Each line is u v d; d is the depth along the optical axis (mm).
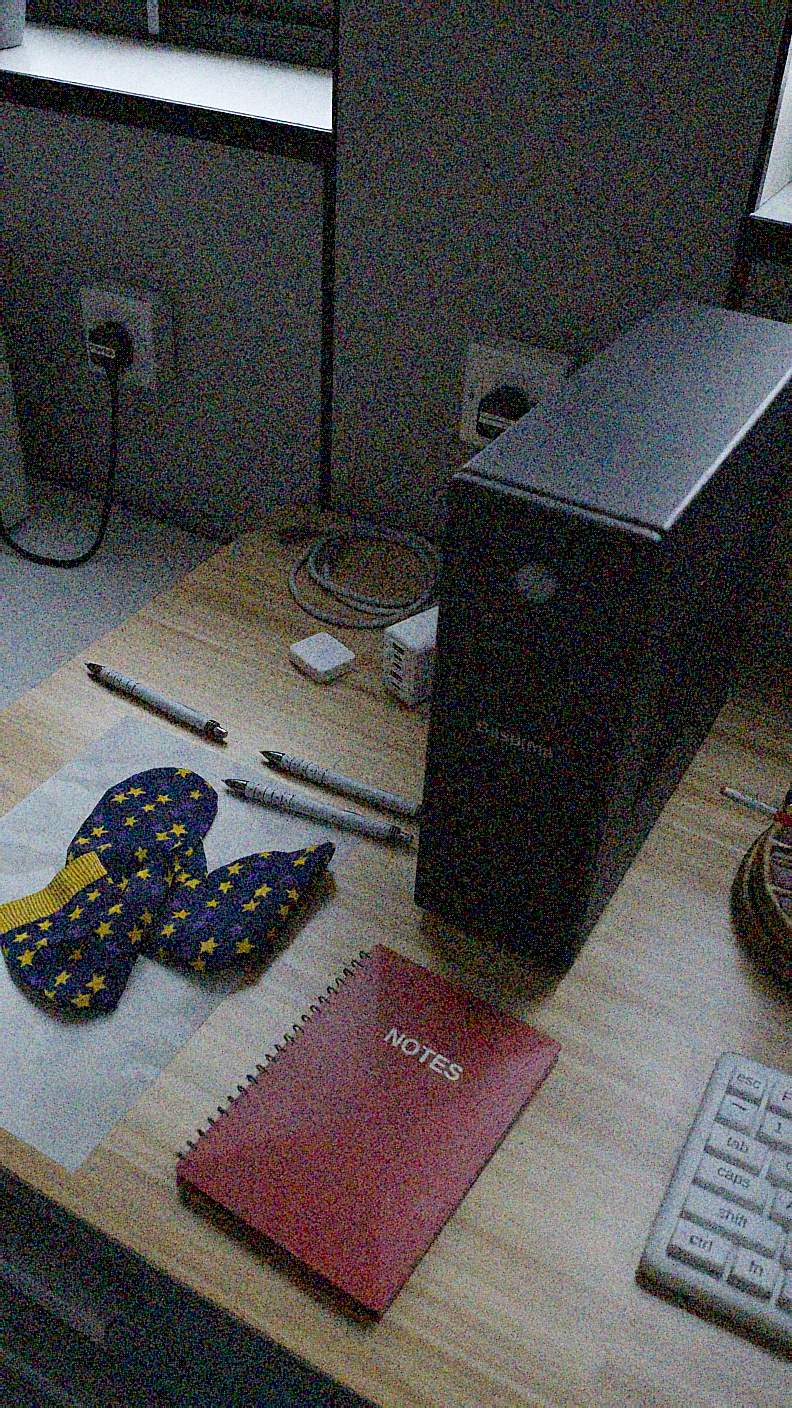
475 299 951
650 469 573
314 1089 631
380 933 731
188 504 1236
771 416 659
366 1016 669
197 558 1198
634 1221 594
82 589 1146
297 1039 654
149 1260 567
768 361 686
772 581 952
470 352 939
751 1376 537
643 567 530
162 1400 744
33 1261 652
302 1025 662
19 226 1150
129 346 1106
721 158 803
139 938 699
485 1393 527
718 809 832
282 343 1069
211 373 1128
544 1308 558
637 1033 683
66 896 729
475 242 925
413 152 911
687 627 651
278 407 1110
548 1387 530
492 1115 624
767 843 754
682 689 708
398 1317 551
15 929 716
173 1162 607
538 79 835
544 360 917
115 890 720
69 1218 587
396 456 1072
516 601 575
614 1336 549
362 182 946
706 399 640
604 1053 671
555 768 620
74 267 1143
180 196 1039
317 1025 662
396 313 994
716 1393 531
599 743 596
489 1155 614
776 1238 568
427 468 1062
